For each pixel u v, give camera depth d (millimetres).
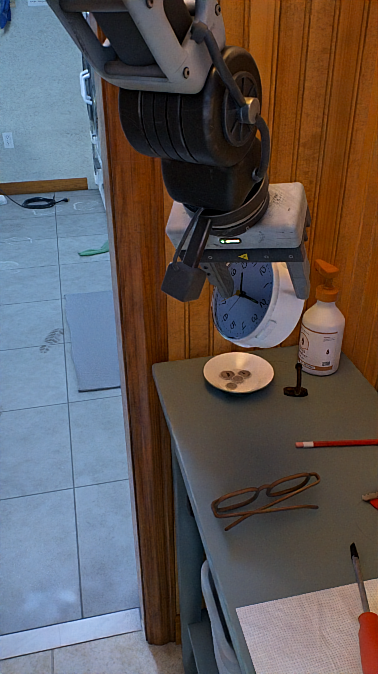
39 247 3575
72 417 2107
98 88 784
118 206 806
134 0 268
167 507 1126
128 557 1574
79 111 4365
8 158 4424
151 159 779
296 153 823
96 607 1445
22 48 4073
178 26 309
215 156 357
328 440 757
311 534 624
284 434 768
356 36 758
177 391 855
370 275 863
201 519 644
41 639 1370
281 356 936
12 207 4280
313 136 815
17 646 1356
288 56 752
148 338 918
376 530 628
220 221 428
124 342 933
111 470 1867
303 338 871
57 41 4098
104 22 300
